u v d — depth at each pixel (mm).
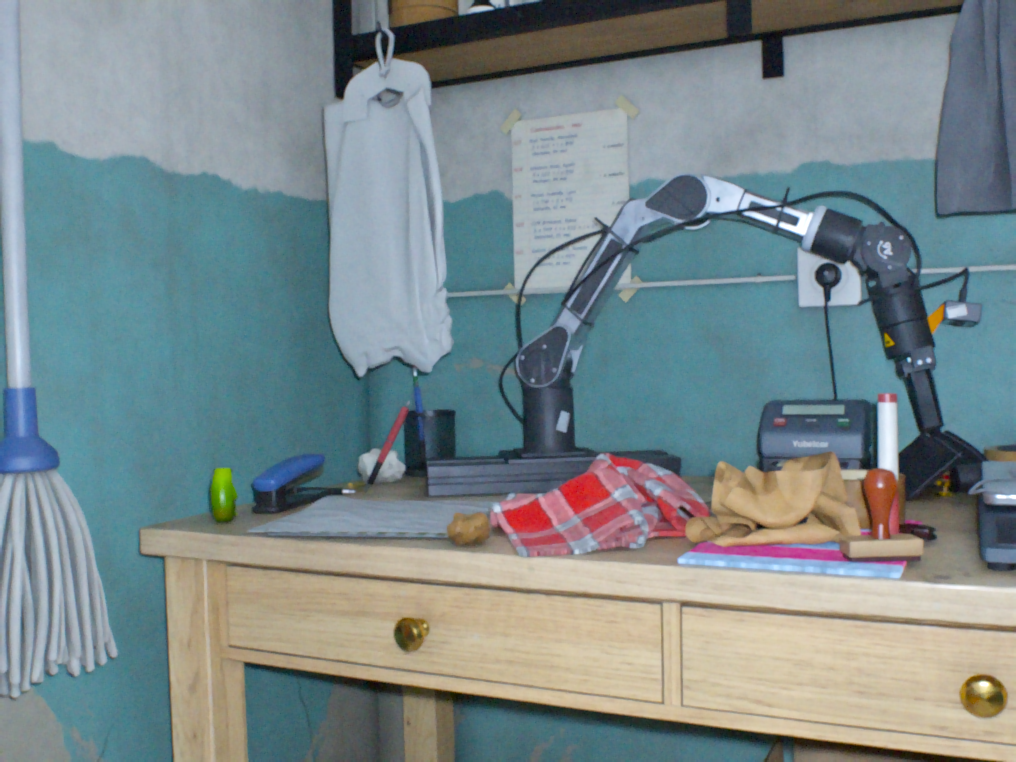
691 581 846
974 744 793
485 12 1333
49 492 1010
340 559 996
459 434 1620
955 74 1081
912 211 1322
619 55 1454
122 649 1192
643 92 1472
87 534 1050
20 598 968
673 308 1464
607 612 919
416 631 971
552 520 1009
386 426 1678
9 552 972
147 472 1234
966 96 1076
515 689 964
